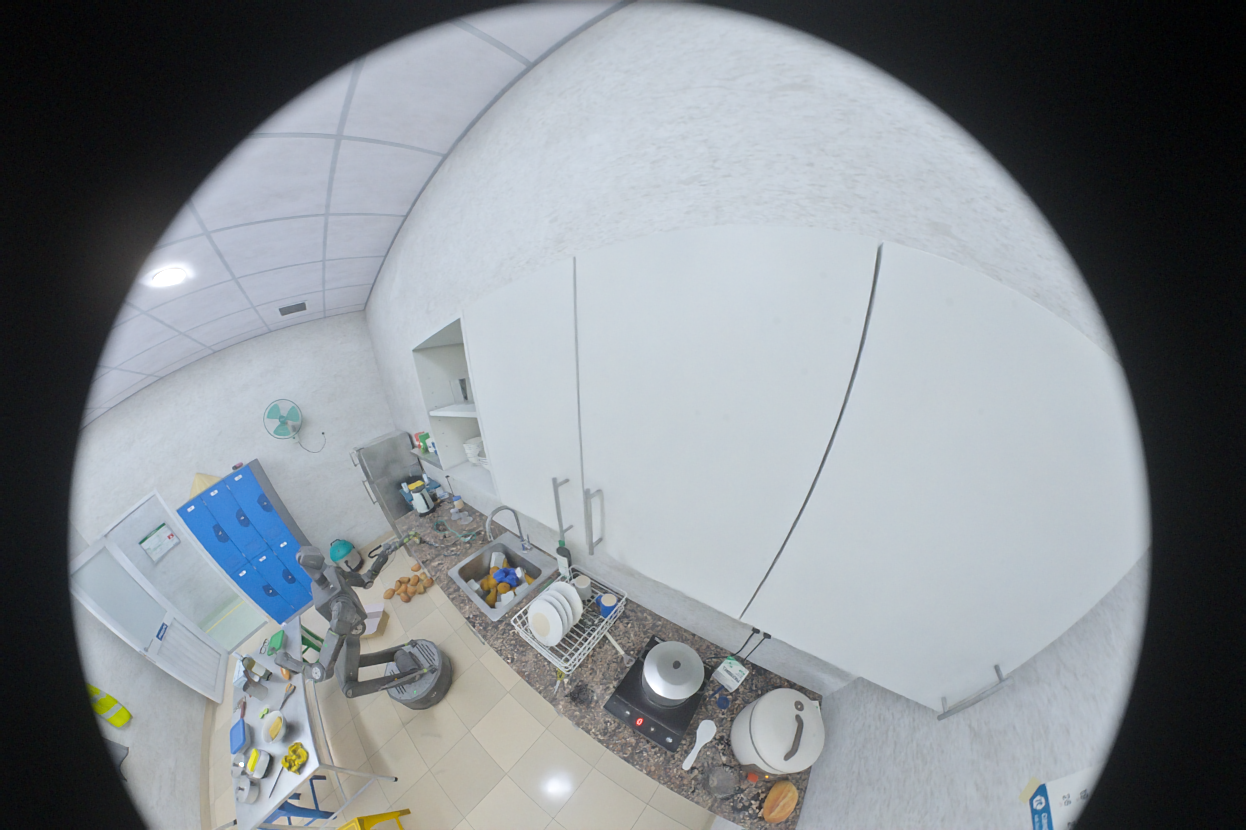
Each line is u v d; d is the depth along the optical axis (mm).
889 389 146
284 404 1219
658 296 234
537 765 1172
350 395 1813
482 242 523
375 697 1315
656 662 740
